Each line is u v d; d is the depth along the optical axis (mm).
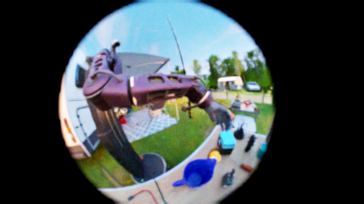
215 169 145
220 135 259
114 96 87
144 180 374
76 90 358
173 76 155
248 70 8804
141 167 522
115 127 407
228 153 175
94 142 616
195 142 1114
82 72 458
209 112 177
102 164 530
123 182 365
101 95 78
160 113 3303
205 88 172
